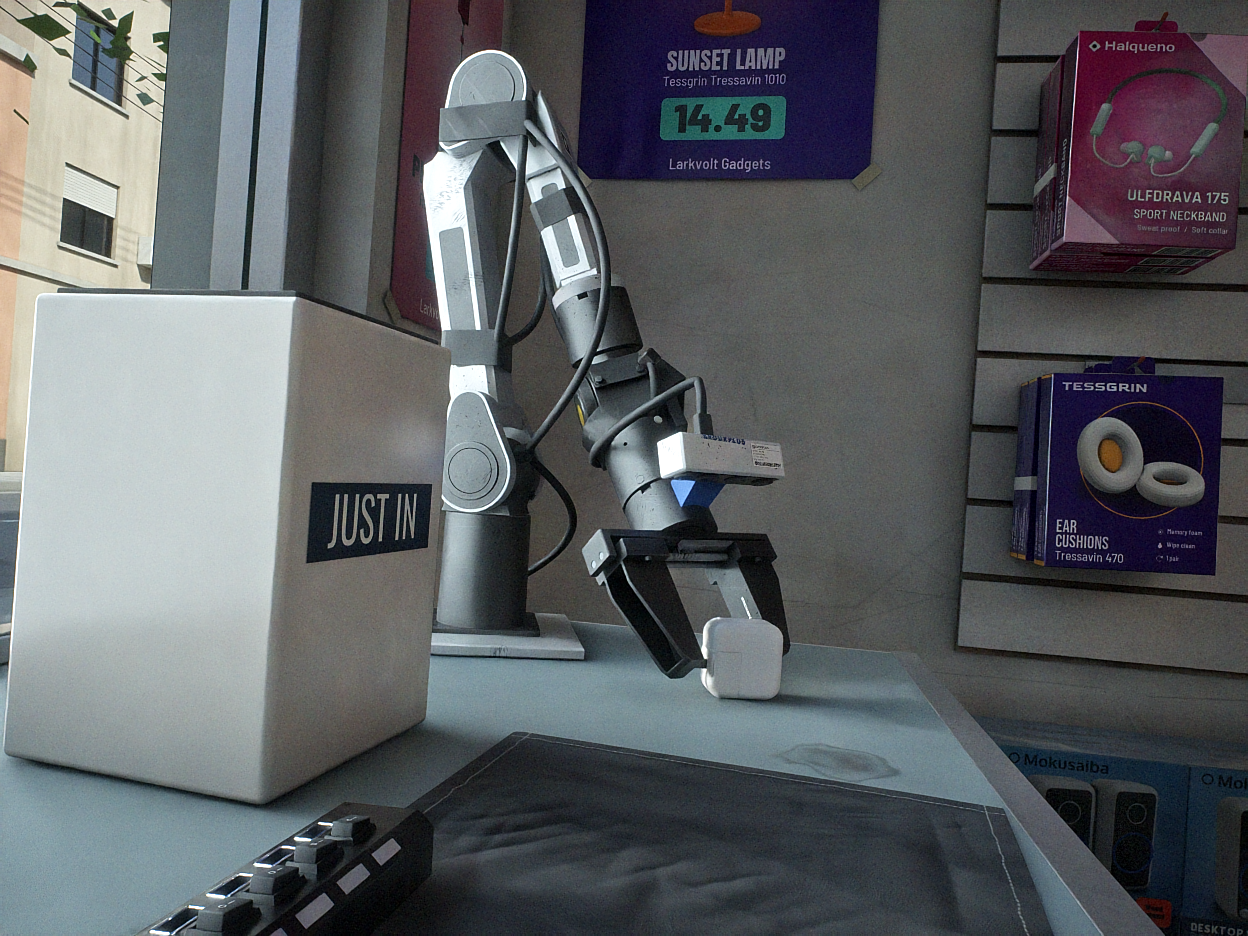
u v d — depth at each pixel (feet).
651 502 1.970
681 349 4.164
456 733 1.464
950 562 3.951
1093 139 3.379
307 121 2.910
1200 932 3.288
